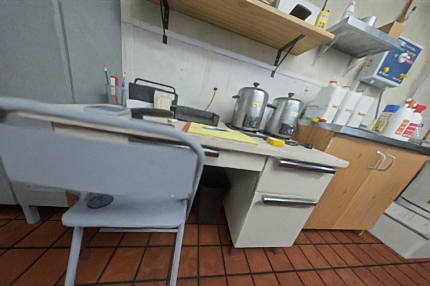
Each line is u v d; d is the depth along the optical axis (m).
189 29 0.784
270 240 0.707
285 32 0.713
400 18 0.924
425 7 0.943
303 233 1.042
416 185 1.505
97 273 0.571
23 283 0.501
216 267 0.689
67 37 0.459
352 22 0.710
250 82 0.947
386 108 0.901
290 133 0.763
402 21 0.919
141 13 0.727
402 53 0.921
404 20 0.911
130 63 0.799
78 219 0.353
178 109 0.821
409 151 0.828
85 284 0.534
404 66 0.959
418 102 1.243
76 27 0.485
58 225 0.716
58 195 0.637
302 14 0.666
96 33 0.575
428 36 1.024
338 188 0.853
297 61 0.943
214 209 0.867
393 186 0.937
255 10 0.612
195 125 0.552
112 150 0.234
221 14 0.688
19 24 0.414
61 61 0.461
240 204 0.687
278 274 0.722
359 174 0.835
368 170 0.834
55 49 0.448
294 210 0.647
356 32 0.761
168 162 0.270
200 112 0.938
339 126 0.665
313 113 0.949
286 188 0.583
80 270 0.568
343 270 0.824
